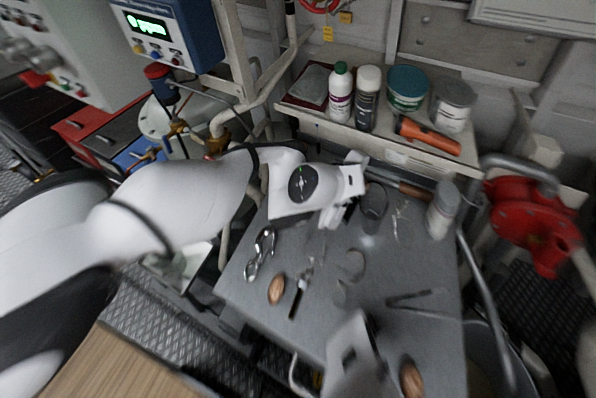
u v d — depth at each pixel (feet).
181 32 1.447
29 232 0.807
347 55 2.965
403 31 2.713
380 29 2.921
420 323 1.693
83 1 1.561
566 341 3.226
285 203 1.569
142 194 0.944
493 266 2.440
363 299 1.785
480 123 3.031
